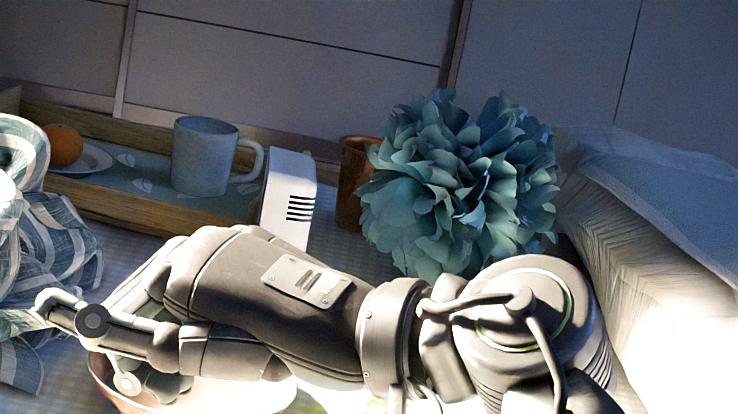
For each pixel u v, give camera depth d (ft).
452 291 2.391
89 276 4.610
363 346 2.407
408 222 4.952
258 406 3.996
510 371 2.250
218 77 11.627
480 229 4.916
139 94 11.684
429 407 4.278
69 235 4.442
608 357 2.367
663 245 4.793
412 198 5.061
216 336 2.427
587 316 2.267
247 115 11.725
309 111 11.705
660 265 4.655
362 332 2.410
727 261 4.570
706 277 4.490
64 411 3.781
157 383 2.593
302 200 4.722
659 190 5.087
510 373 2.251
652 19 11.346
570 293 2.300
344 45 11.524
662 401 4.030
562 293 2.295
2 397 3.780
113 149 5.967
